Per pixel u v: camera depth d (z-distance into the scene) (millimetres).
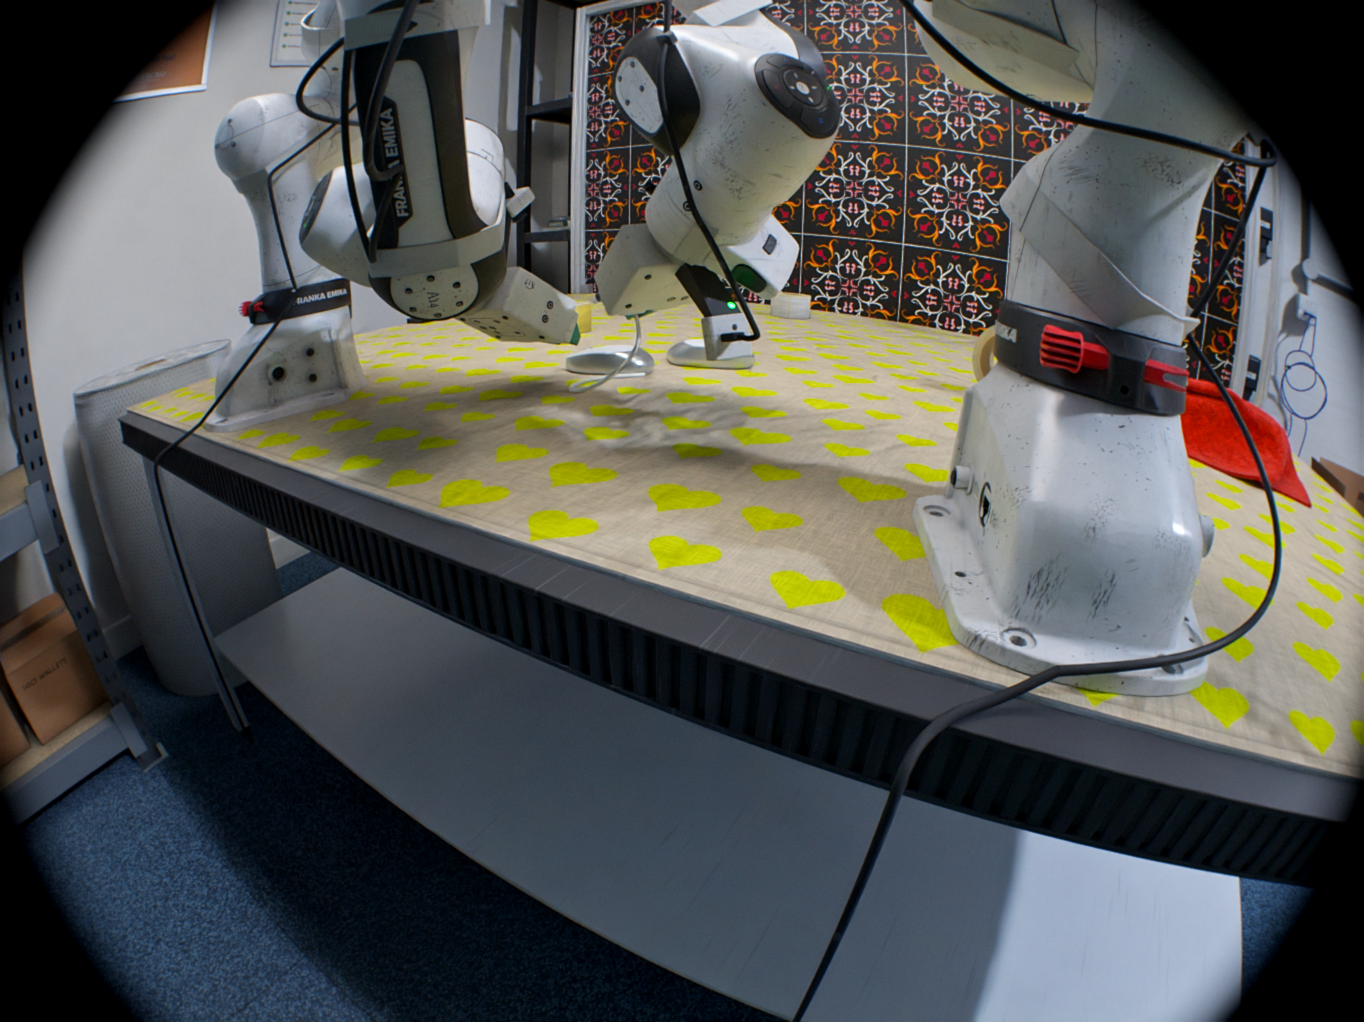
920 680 247
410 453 478
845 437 525
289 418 599
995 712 227
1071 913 573
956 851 689
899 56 1078
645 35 349
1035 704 230
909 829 729
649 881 670
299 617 1116
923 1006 502
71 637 833
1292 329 1202
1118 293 236
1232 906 501
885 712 235
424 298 393
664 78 351
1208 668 235
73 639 838
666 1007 708
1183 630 250
